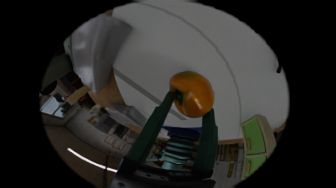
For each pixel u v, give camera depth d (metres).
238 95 0.087
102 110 0.584
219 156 1.113
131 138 3.396
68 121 1.400
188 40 0.056
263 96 0.055
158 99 0.177
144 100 0.203
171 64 0.095
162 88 0.142
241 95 0.084
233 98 0.097
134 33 0.058
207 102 0.057
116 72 0.142
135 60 0.104
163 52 0.081
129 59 0.104
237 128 0.165
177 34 0.052
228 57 0.053
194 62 0.080
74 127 1.554
